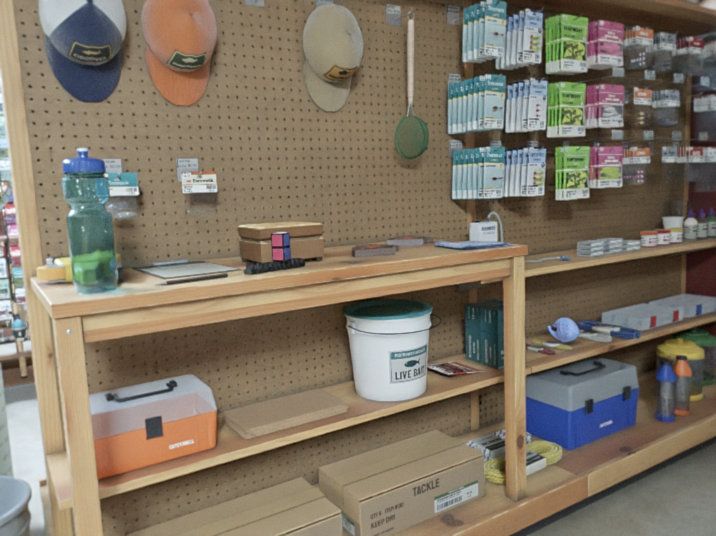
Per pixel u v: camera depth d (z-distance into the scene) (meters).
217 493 1.613
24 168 1.254
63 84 1.275
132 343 1.403
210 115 1.457
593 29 1.950
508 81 1.985
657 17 2.204
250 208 1.533
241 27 1.480
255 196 1.538
